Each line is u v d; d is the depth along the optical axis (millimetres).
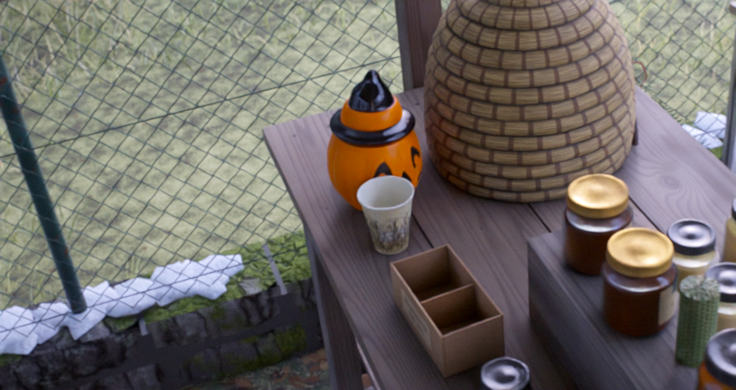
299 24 3952
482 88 1567
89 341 2388
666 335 1216
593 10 1567
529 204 1646
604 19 1577
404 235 1568
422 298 1495
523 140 1577
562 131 1571
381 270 1557
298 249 2503
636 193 1638
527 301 1474
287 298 2493
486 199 1665
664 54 3509
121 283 2568
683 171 1669
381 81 1587
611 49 1577
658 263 1162
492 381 1256
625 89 1617
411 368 1396
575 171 1619
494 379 1258
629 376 1174
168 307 2464
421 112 1882
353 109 1588
